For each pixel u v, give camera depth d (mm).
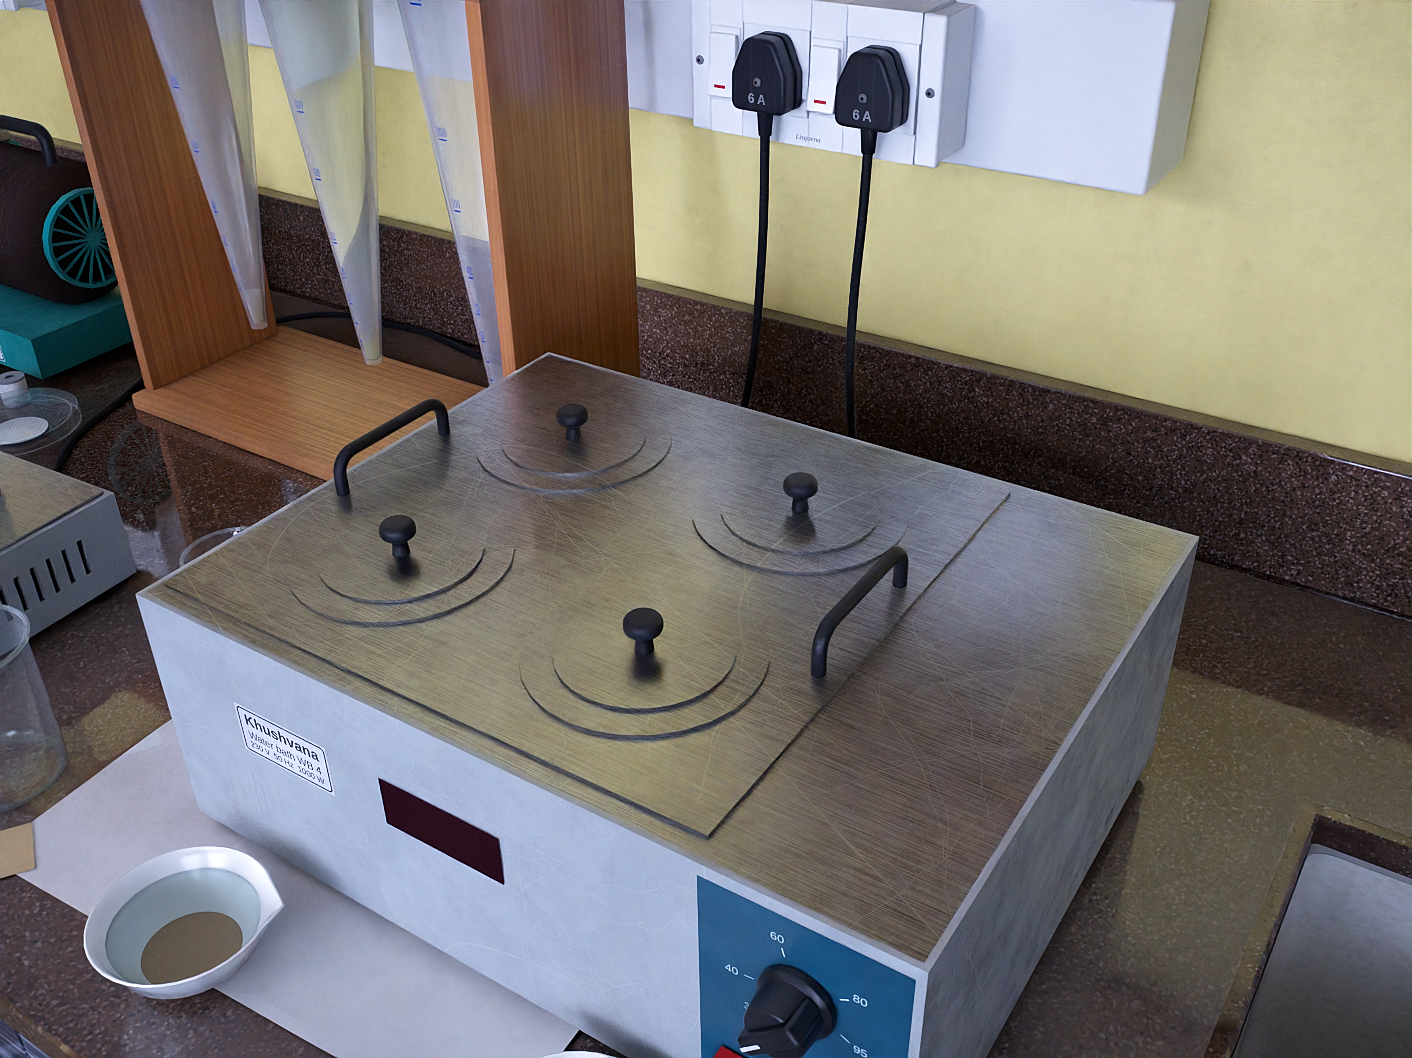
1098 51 766
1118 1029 619
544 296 900
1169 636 692
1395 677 830
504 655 605
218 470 1068
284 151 1309
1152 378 924
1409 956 744
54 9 991
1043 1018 625
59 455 1081
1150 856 709
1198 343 895
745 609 629
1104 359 938
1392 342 827
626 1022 583
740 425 786
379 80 1196
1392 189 788
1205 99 822
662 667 591
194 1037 623
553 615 628
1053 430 963
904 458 754
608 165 918
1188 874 698
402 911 652
